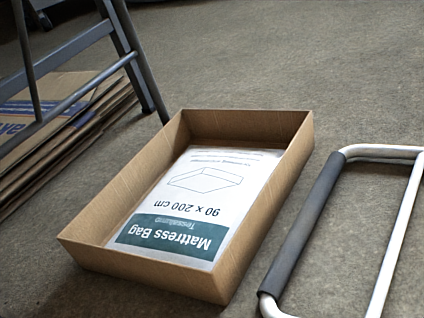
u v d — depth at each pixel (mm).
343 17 1162
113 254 546
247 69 1055
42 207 802
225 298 515
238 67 1078
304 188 660
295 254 530
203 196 645
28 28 1979
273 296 491
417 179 579
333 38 1071
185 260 571
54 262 671
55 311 590
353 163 677
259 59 1084
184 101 1003
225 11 1473
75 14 2034
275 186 597
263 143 777
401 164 647
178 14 1591
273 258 567
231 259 509
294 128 722
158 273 532
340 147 717
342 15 1175
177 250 582
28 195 830
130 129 961
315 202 584
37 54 1648
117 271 589
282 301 512
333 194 633
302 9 1294
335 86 881
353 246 549
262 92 941
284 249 530
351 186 637
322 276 525
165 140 771
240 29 1293
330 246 559
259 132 763
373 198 606
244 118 752
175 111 975
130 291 585
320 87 893
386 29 1034
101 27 818
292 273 540
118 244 629
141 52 710
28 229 758
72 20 1951
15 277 667
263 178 657
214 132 812
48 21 1863
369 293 491
